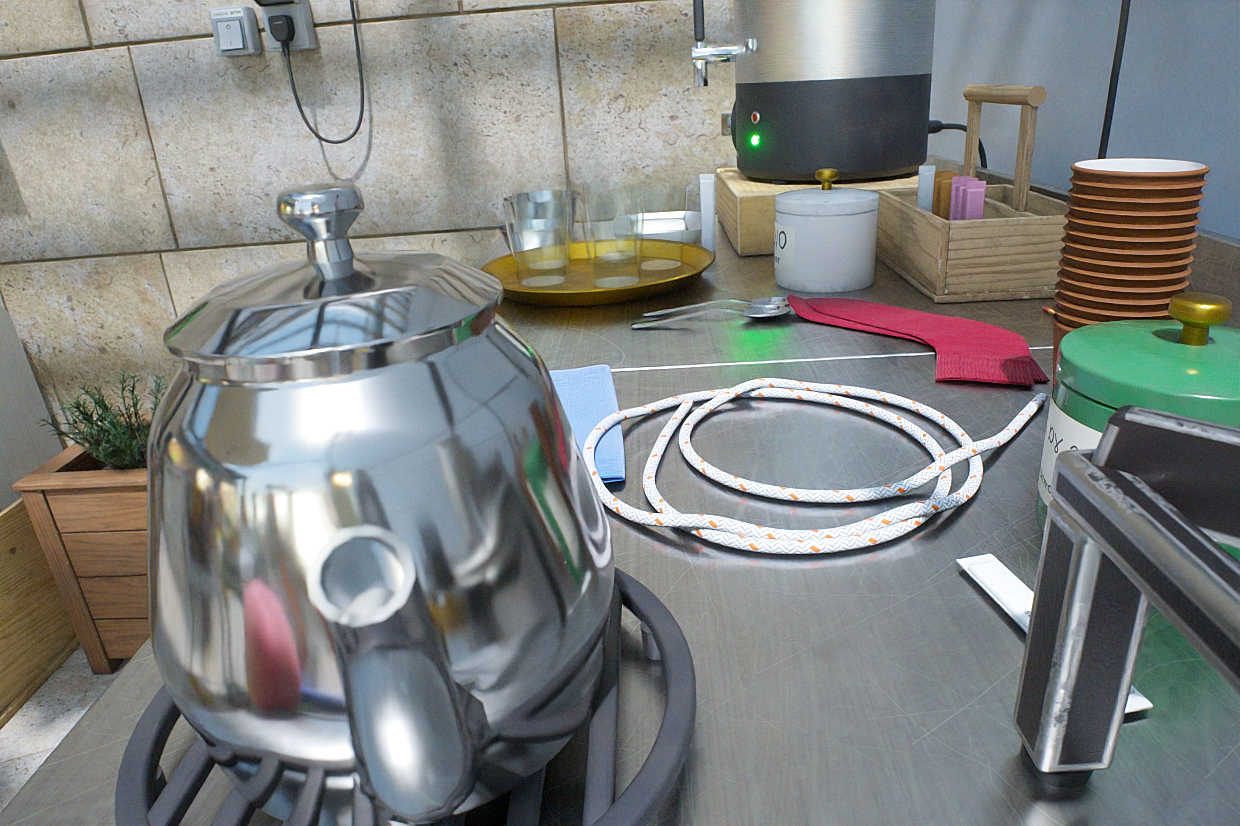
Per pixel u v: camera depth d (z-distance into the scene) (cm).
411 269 20.1
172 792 22.2
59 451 176.9
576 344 64.3
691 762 24.5
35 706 154.8
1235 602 14.4
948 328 61.0
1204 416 27.5
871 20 83.0
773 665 28.4
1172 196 36.9
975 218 67.9
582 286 81.6
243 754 19.0
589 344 64.1
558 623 20.4
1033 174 99.3
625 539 36.8
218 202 160.5
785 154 90.5
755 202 88.3
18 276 166.9
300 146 156.1
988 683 26.8
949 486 38.5
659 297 76.3
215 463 17.5
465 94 152.1
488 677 19.0
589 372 56.1
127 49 149.8
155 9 146.8
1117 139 80.5
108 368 174.7
